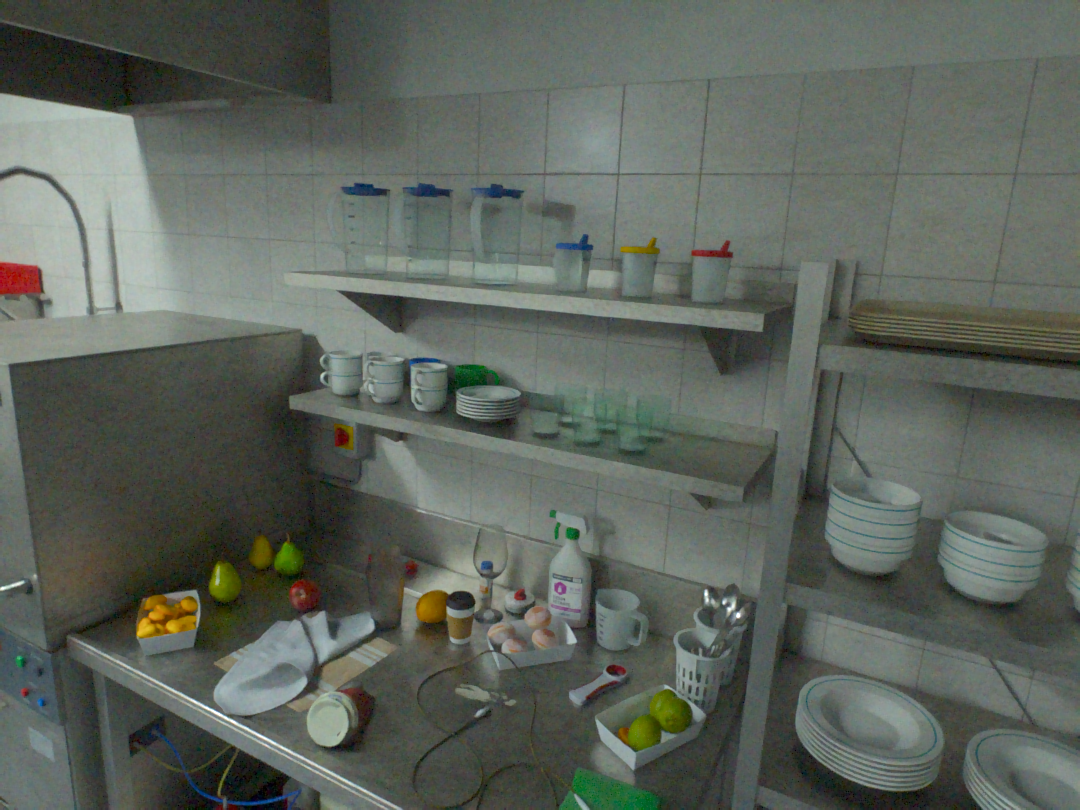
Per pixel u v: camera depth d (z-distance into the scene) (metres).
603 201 1.528
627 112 1.467
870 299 1.248
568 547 1.622
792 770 1.163
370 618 1.601
